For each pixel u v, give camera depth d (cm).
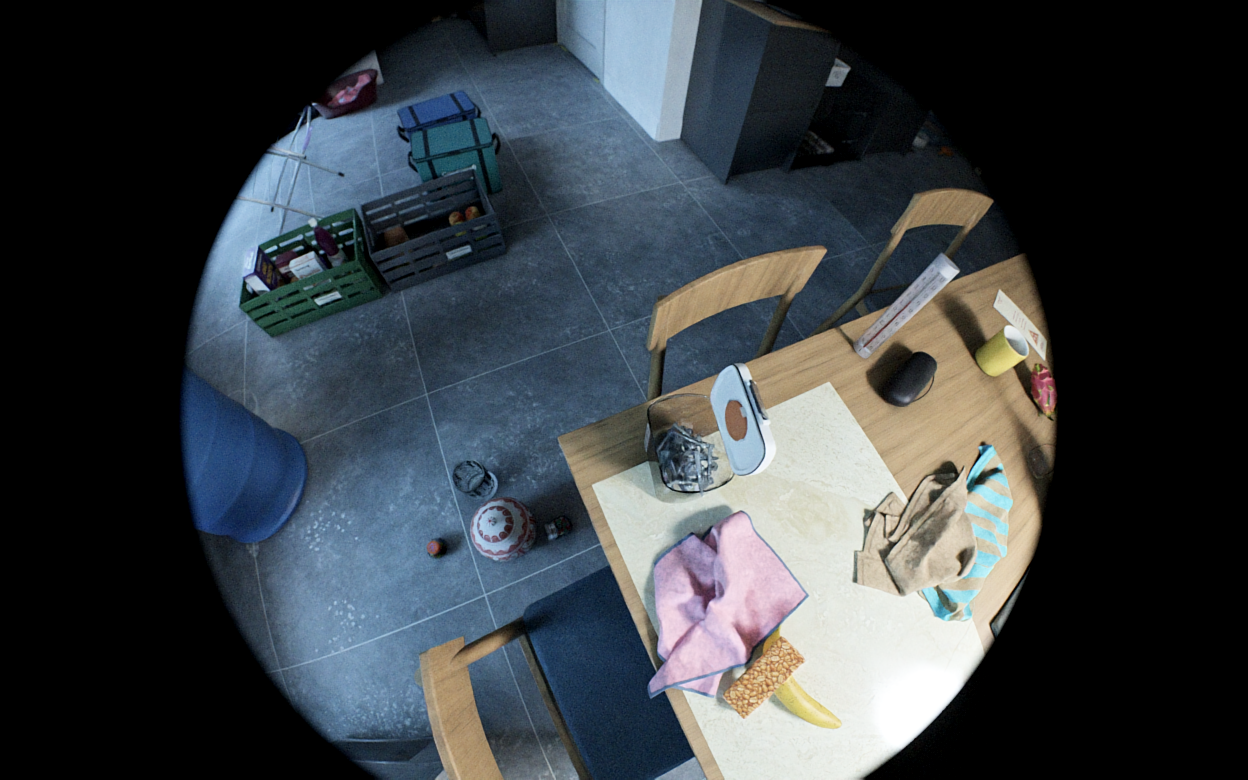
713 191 207.3
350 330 159.3
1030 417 71.1
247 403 142.9
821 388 70.8
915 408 70.2
